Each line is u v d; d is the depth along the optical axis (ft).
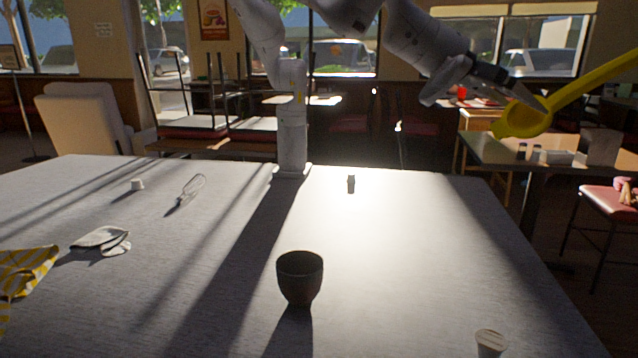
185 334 1.648
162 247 2.390
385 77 15.158
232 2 2.436
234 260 2.235
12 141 17.812
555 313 1.766
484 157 5.719
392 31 1.694
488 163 5.427
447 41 1.689
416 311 1.786
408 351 1.547
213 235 2.544
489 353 1.464
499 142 6.664
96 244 2.363
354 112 15.900
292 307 1.819
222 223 2.723
